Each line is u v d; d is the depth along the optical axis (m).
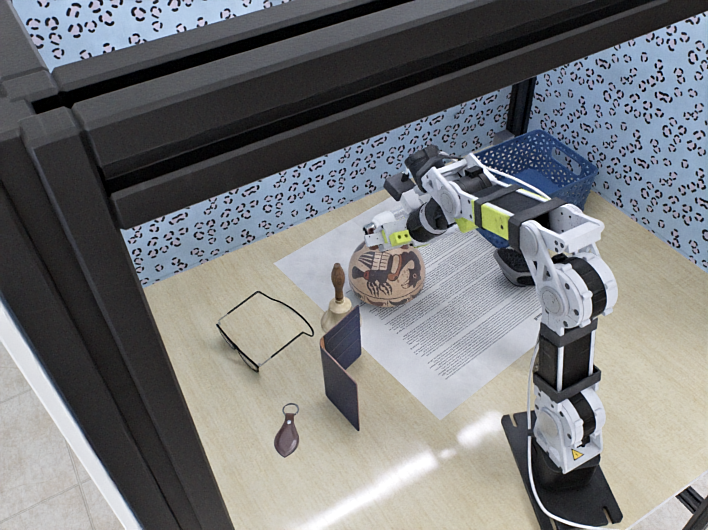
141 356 0.247
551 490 1.049
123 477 0.285
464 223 1.050
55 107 0.200
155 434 0.294
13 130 0.183
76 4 1.004
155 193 0.207
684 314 1.309
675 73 1.266
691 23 1.197
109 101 0.191
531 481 1.028
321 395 1.204
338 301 1.269
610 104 1.434
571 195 1.458
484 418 1.159
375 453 1.119
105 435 0.263
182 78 0.198
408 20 0.220
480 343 1.275
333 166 1.482
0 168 0.186
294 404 1.189
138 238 1.324
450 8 0.226
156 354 0.250
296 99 0.213
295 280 1.409
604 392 1.189
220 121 0.203
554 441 0.989
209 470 0.317
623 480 1.071
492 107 1.642
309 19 0.227
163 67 0.210
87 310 0.232
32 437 2.087
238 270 1.436
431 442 1.130
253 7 1.155
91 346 0.243
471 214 0.976
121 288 0.223
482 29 0.237
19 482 1.981
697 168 1.306
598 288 0.831
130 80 0.207
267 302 1.368
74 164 0.187
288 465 1.109
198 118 0.199
